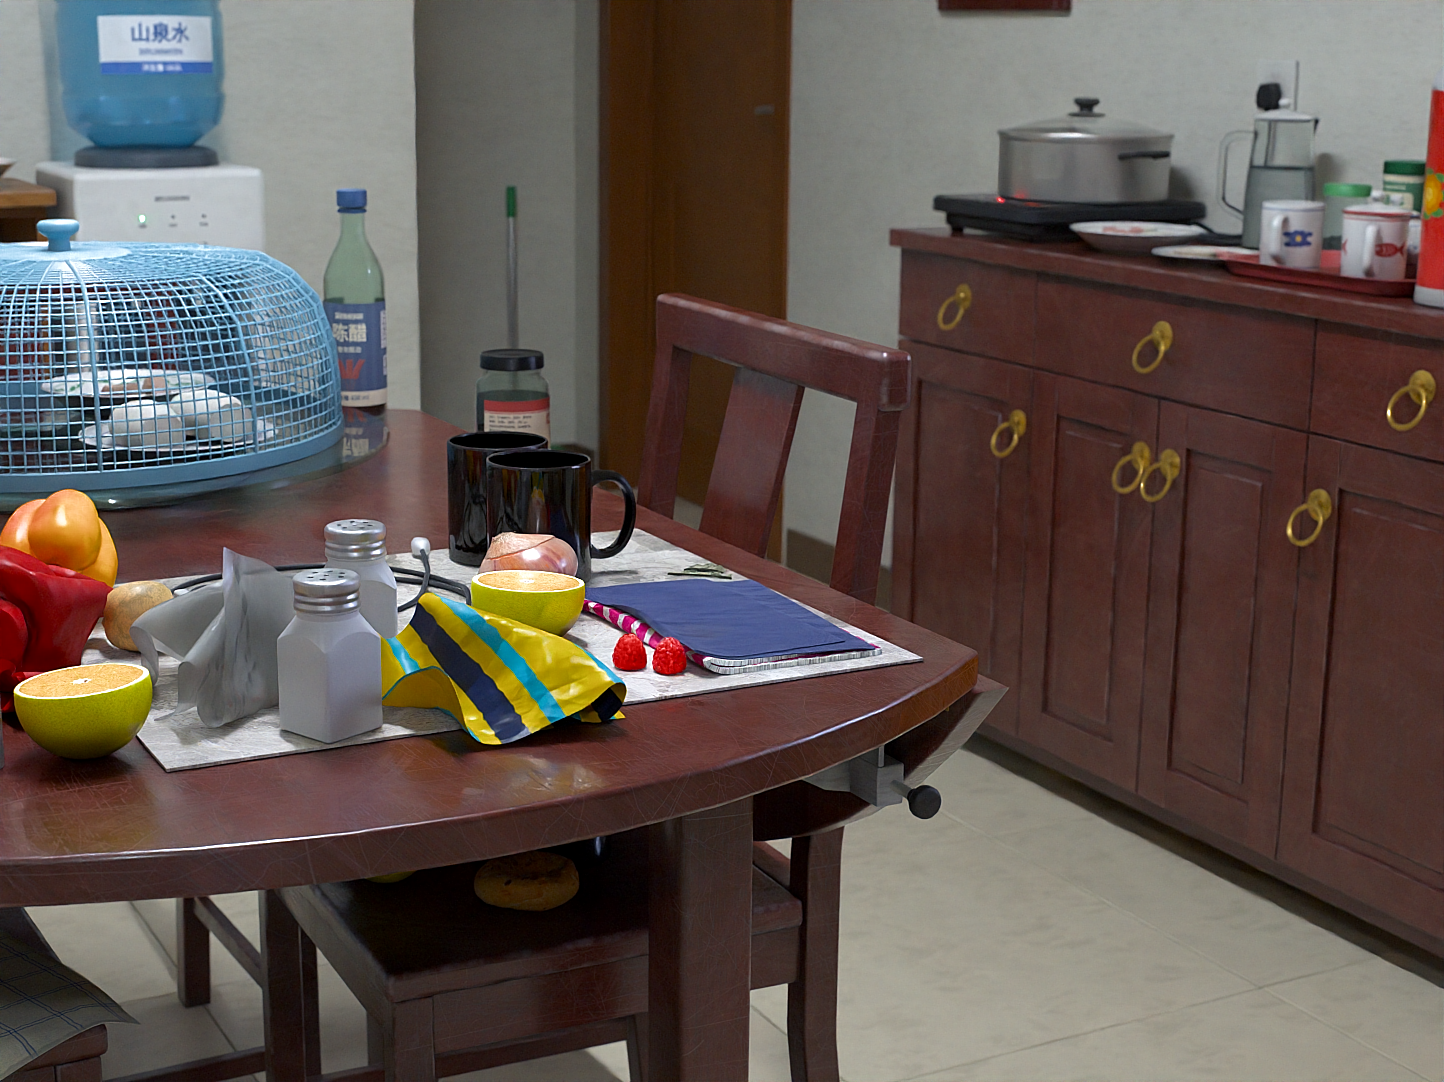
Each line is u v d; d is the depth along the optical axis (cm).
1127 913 300.3
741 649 146.6
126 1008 267.2
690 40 532.7
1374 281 274.4
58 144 377.9
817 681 143.7
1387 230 277.2
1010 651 344.6
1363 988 276.8
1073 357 323.0
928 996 273.7
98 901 112.8
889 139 439.1
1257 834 297.4
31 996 166.2
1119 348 313.4
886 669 146.6
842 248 458.9
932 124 425.2
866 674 145.4
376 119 404.2
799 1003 190.8
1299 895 306.8
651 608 156.7
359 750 129.0
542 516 162.8
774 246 481.9
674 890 165.7
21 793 121.0
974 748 368.8
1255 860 302.1
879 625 157.4
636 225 558.1
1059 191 340.8
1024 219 333.5
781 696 140.4
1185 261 305.8
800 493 484.5
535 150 565.5
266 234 398.8
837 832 187.6
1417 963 284.4
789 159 474.2
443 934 179.5
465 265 562.9
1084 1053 258.6
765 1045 260.0
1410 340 264.1
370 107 403.2
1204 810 306.8
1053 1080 251.8
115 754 127.7
